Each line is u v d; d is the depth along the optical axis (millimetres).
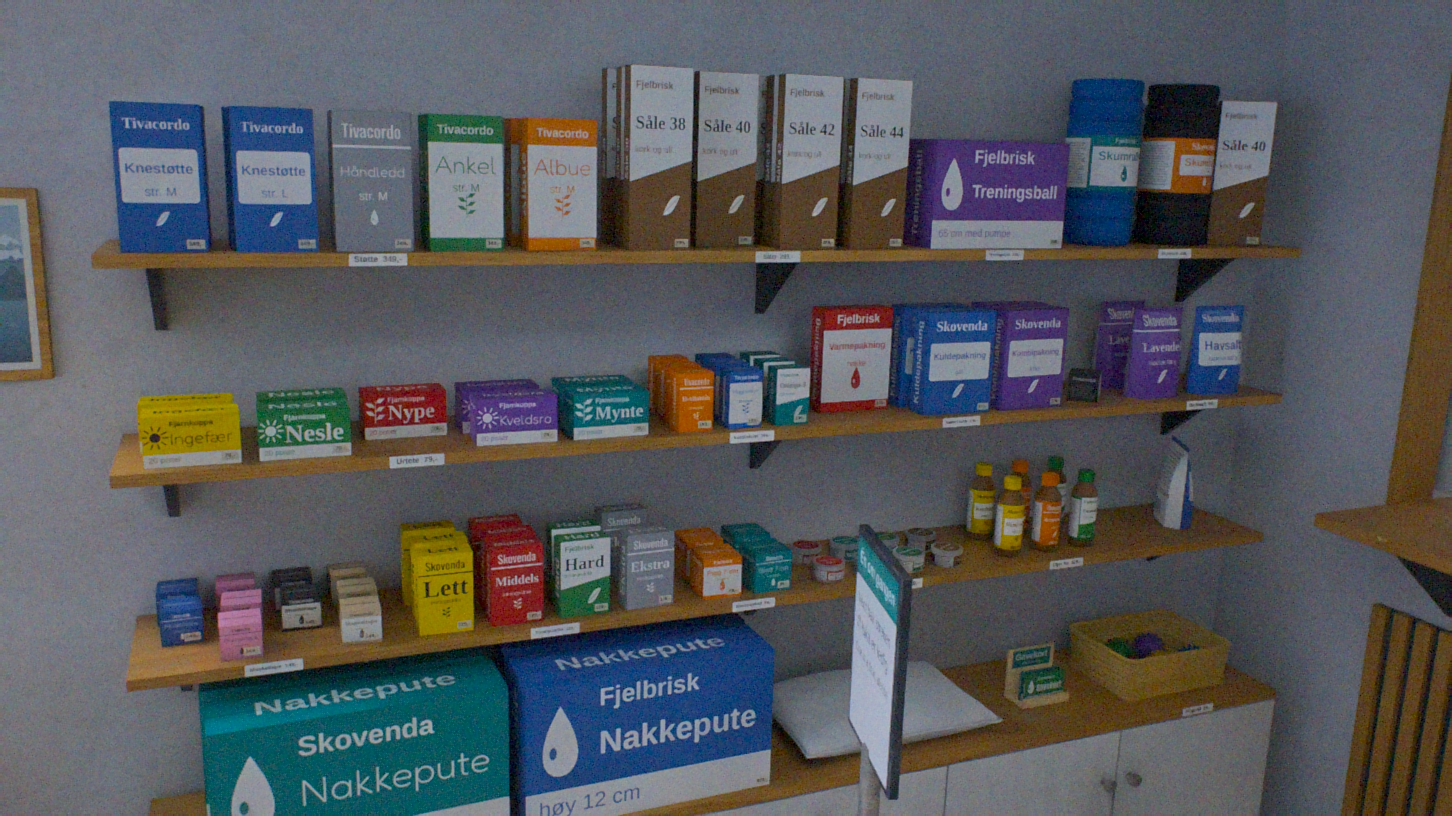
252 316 2000
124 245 1684
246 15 1904
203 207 1715
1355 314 2615
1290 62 2736
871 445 2533
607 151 2046
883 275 2459
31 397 1897
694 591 2212
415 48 2013
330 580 2078
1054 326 2353
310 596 1979
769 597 2194
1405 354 2509
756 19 2238
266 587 2101
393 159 1801
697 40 2202
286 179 1749
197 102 1902
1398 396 2529
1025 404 2362
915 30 2372
